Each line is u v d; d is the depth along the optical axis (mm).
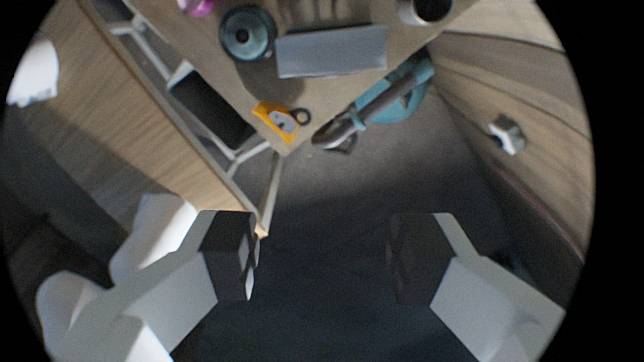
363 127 598
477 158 1477
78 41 485
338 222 1878
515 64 512
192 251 56
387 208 1786
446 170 1604
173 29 507
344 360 3026
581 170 477
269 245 2044
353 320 2533
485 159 1313
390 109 1034
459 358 2950
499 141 748
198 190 670
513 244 1902
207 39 515
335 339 2753
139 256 523
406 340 2713
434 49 945
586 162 437
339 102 569
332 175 1675
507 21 435
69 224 2097
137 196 694
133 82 530
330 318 2533
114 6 1211
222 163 1679
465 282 50
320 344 2831
